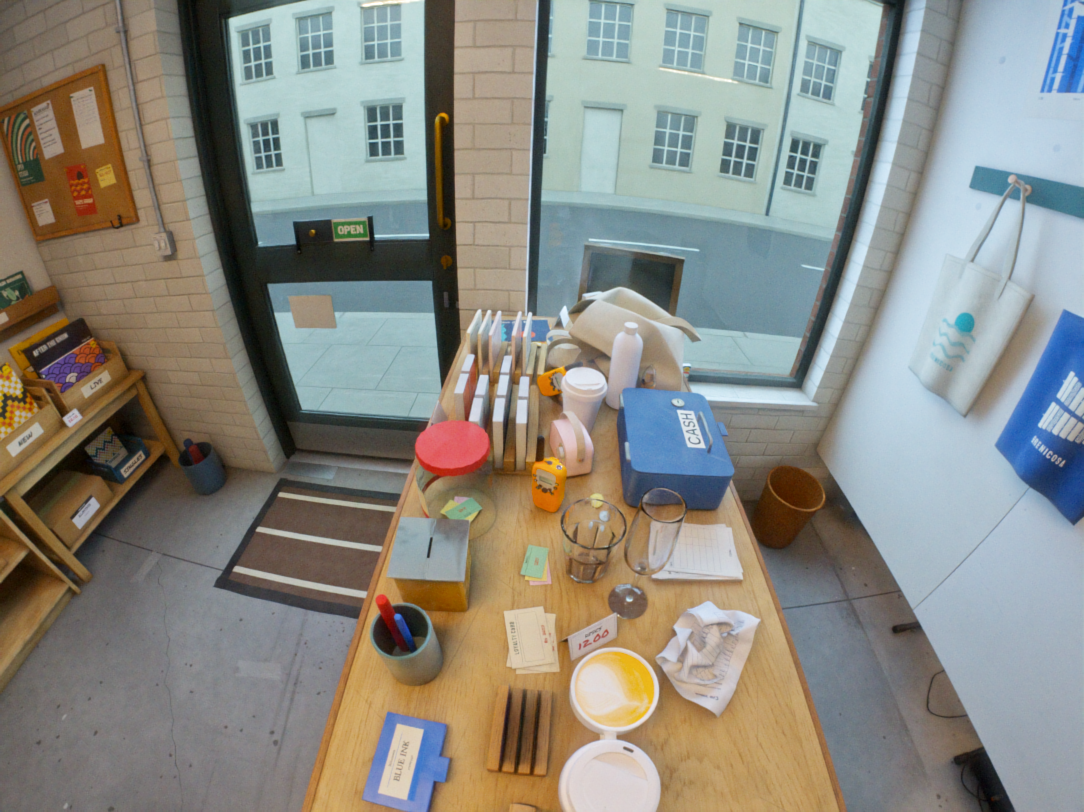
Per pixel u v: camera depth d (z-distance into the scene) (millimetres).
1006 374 783
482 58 958
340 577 1450
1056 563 585
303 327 1640
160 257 1252
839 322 1386
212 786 756
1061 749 443
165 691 942
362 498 1806
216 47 985
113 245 1208
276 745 905
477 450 584
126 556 1327
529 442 784
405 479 1936
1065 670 497
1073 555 548
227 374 1557
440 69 1099
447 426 624
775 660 465
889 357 1265
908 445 1151
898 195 1086
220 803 725
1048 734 483
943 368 944
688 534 648
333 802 307
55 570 1029
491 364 983
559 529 664
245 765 832
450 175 1297
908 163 1021
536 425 828
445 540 522
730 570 586
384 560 589
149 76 886
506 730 394
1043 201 622
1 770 551
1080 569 525
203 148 1145
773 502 1551
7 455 901
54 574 1045
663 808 325
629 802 256
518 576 586
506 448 767
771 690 431
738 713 410
